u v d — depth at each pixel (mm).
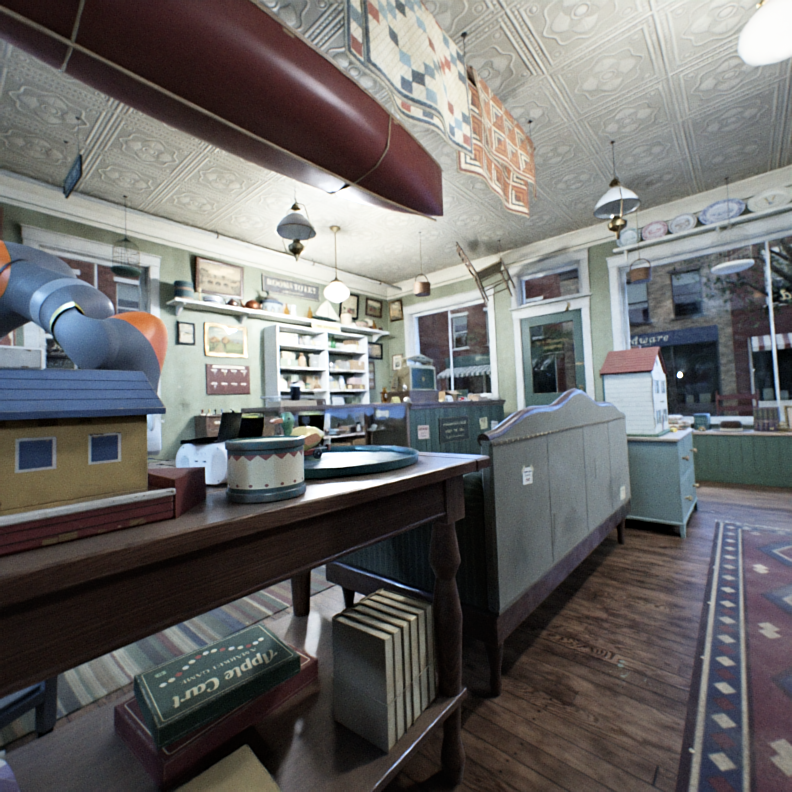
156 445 785
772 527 2655
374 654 833
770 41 1680
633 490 2690
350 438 6664
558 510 1562
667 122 3277
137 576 476
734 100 3080
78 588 435
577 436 1780
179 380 4775
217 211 4431
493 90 2858
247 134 2187
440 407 4558
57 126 3086
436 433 4500
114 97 1976
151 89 1894
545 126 3253
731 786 929
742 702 1174
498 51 2548
